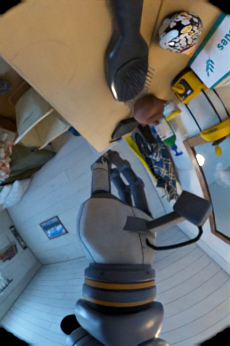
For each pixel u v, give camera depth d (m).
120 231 0.070
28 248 1.659
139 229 0.073
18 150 0.828
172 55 0.098
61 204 1.655
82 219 0.075
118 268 0.054
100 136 0.349
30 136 0.829
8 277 0.728
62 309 0.518
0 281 0.486
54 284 1.012
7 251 1.053
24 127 0.618
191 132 0.428
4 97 0.571
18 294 0.603
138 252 0.063
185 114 0.400
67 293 0.812
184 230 1.107
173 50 0.066
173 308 0.323
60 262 1.666
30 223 1.666
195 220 0.052
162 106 0.209
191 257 0.740
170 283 0.594
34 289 0.852
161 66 0.124
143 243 0.071
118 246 0.063
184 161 0.602
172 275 0.672
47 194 1.652
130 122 0.310
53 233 1.651
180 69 0.140
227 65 0.054
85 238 0.066
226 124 0.134
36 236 1.670
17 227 1.672
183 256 0.817
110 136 0.406
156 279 0.720
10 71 0.395
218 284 0.284
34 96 0.615
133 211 0.088
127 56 0.076
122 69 0.092
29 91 0.615
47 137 0.942
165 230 1.413
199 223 0.050
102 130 0.308
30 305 0.459
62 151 1.638
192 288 0.416
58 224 1.647
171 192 0.799
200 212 0.052
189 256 0.768
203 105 0.158
